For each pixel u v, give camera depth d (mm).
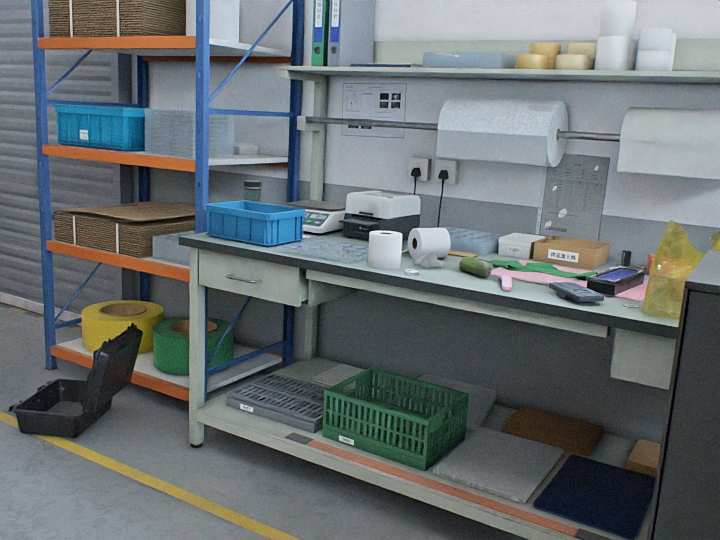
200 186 2708
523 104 2429
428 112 2834
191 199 3582
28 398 2800
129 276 3863
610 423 2637
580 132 2395
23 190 4193
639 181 2459
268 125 3260
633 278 2049
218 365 2966
